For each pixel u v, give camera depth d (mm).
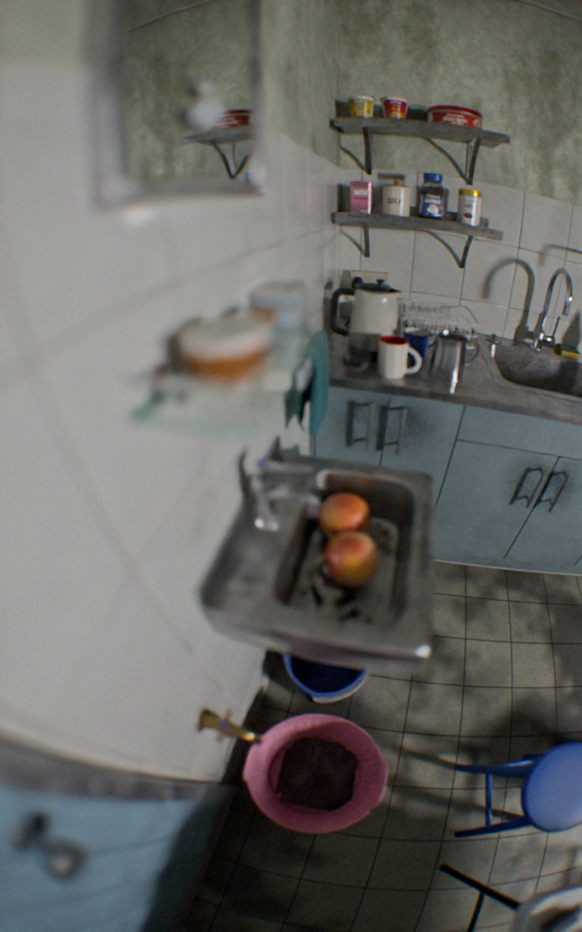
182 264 357
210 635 592
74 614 270
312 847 659
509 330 1289
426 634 494
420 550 622
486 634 1229
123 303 285
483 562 1468
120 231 253
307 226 789
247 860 614
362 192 989
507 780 758
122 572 342
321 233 934
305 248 810
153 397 354
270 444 793
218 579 574
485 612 1307
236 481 631
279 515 690
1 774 127
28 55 78
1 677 179
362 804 685
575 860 395
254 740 563
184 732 502
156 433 378
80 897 135
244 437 638
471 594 1382
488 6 402
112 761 302
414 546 630
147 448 365
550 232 987
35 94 107
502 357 1259
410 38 626
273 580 586
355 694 1094
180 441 430
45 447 231
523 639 1185
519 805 669
